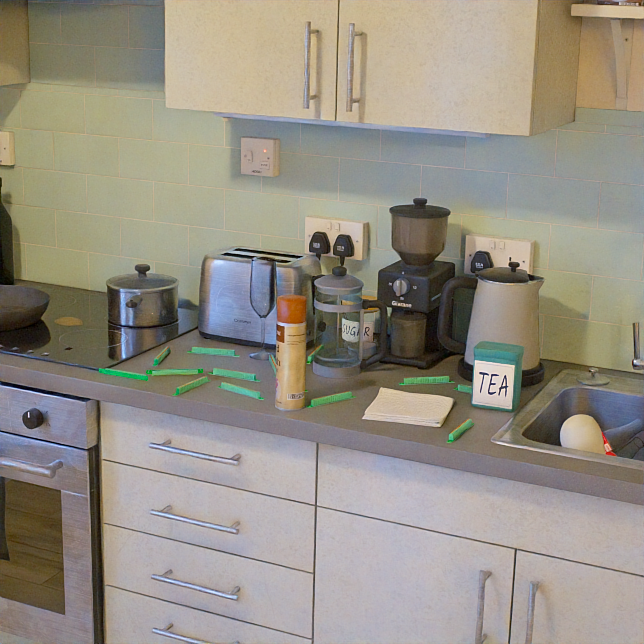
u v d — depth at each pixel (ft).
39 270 10.960
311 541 8.119
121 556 8.836
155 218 10.318
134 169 10.297
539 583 7.472
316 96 8.312
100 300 10.381
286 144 9.650
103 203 10.506
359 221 9.471
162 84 9.999
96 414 8.614
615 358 8.923
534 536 7.433
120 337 9.363
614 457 7.293
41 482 8.813
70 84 10.375
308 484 8.029
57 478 8.741
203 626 8.664
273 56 8.389
